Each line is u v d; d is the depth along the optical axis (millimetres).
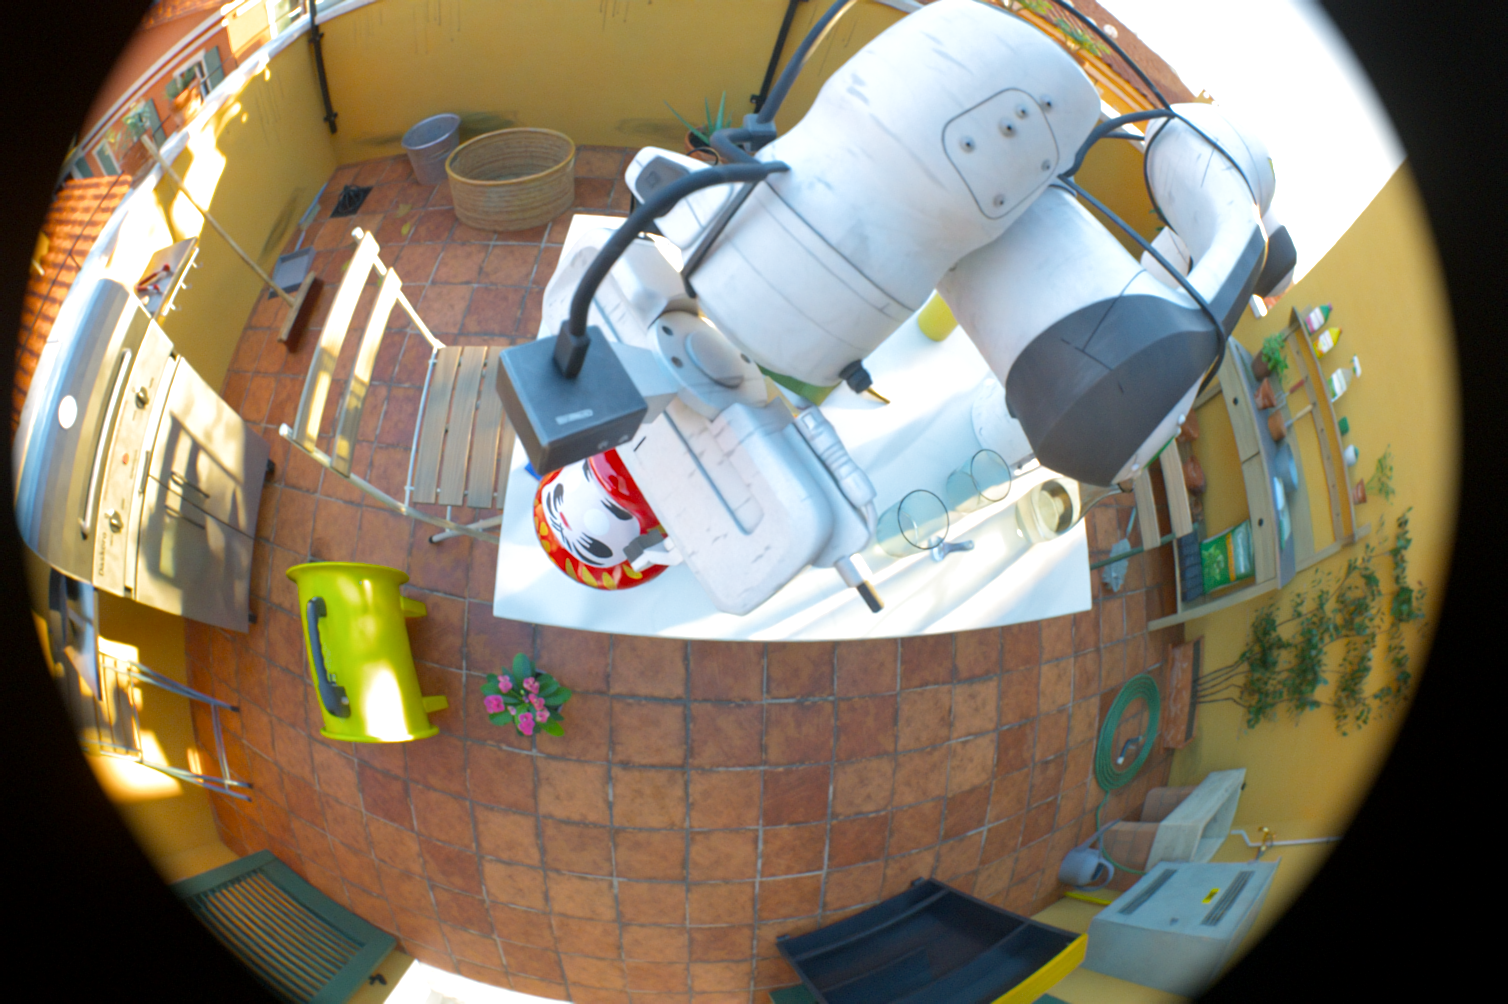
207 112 485
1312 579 796
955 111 122
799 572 210
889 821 1169
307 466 1204
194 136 486
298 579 788
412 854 799
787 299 168
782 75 172
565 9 1285
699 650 1303
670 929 894
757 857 1067
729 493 222
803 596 673
